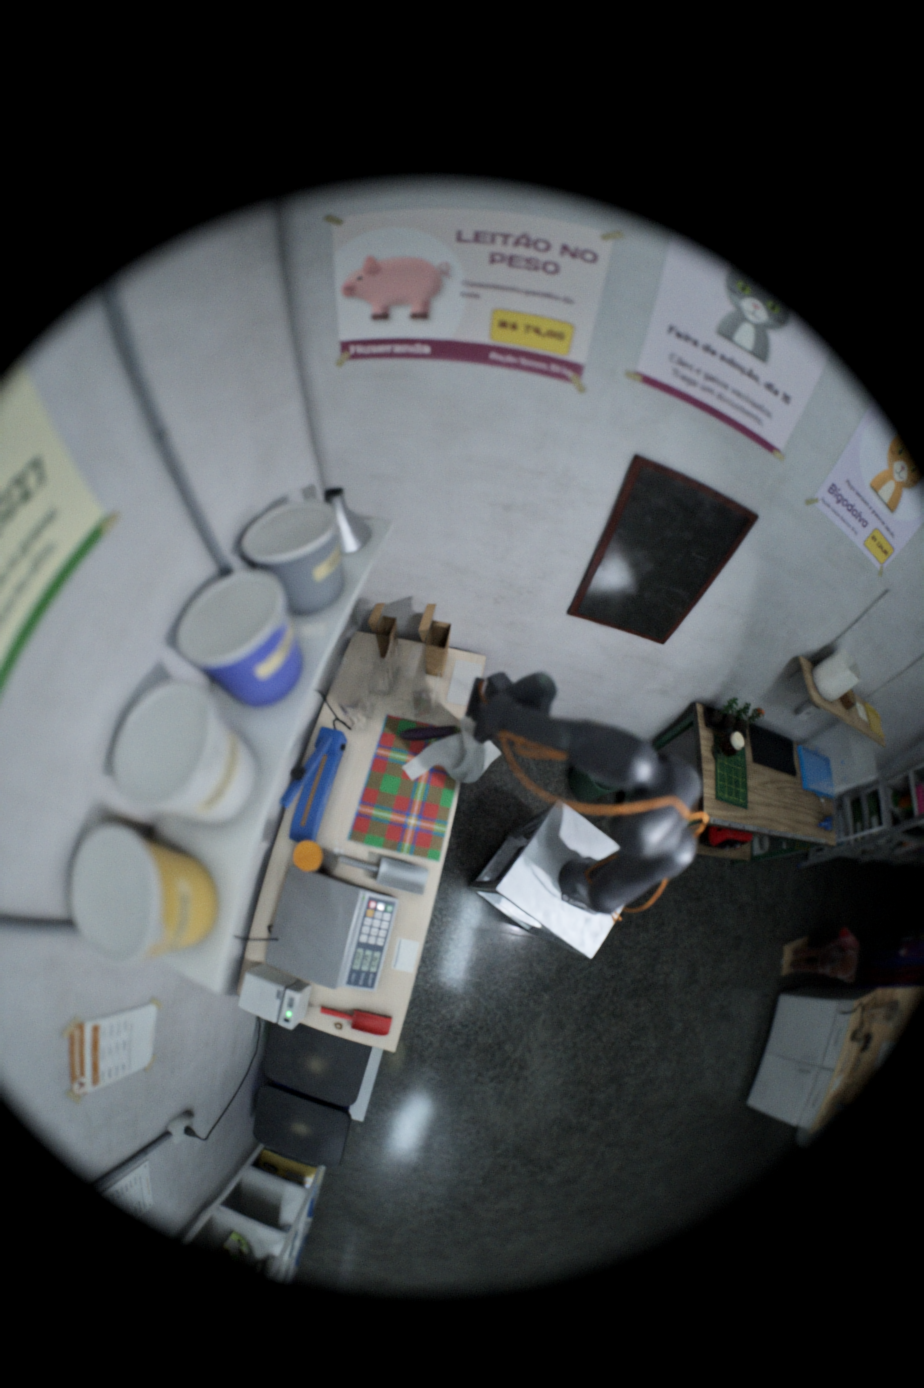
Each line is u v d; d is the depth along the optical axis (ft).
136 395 0.775
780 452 1.217
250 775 1.898
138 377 0.687
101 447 0.782
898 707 2.204
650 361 1.186
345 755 4.128
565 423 1.907
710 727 4.091
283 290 1.020
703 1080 3.960
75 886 1.101
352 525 2.682
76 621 1.061
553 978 5.401
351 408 2.119
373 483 2.834
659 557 2.662
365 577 2.696
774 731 4.226
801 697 3.328
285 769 3.828
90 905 1.086
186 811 1.488
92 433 0.690
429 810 3.884
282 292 1.030
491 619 4.257
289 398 1.850
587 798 6.545
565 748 2.186
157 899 1.141
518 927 5.815
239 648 1.616
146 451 1.041
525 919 5.438
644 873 2.032
